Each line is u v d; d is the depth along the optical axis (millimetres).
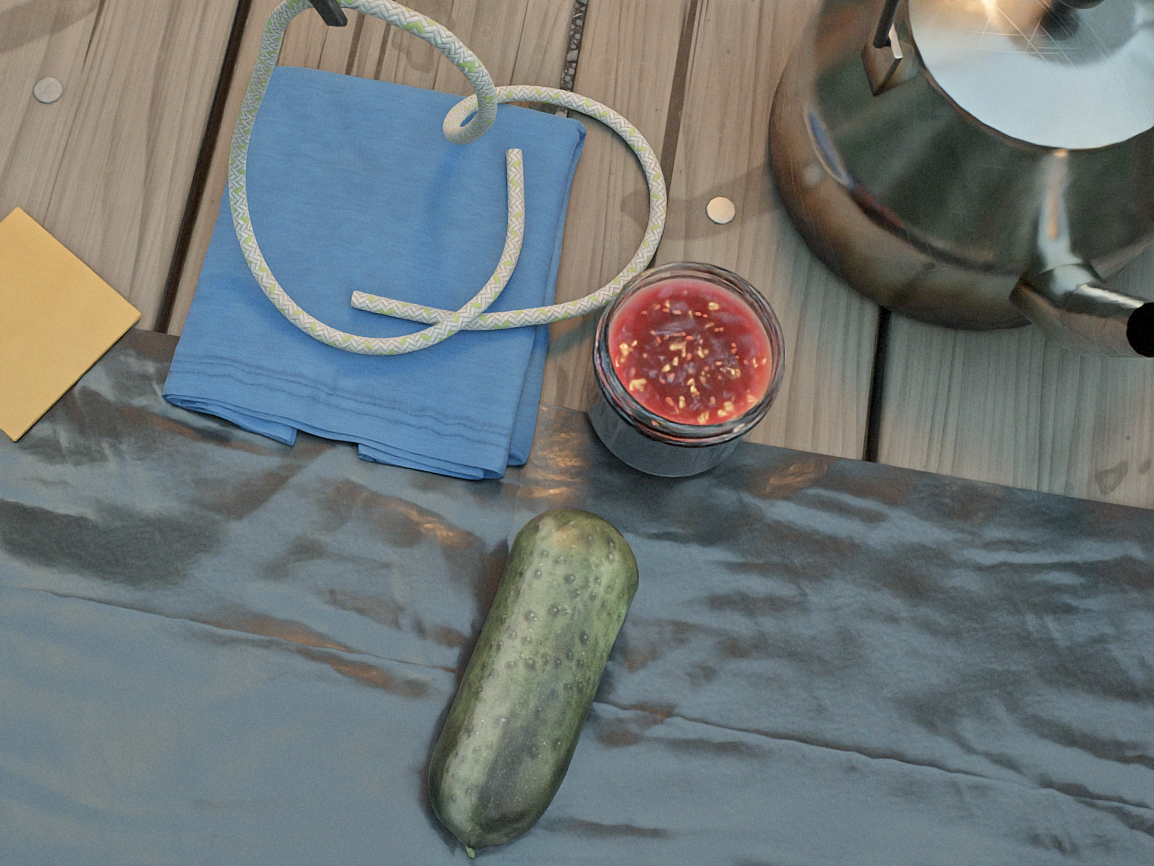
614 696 738
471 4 855
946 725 734
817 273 807
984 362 792
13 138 828
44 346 787
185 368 776
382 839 716
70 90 837
